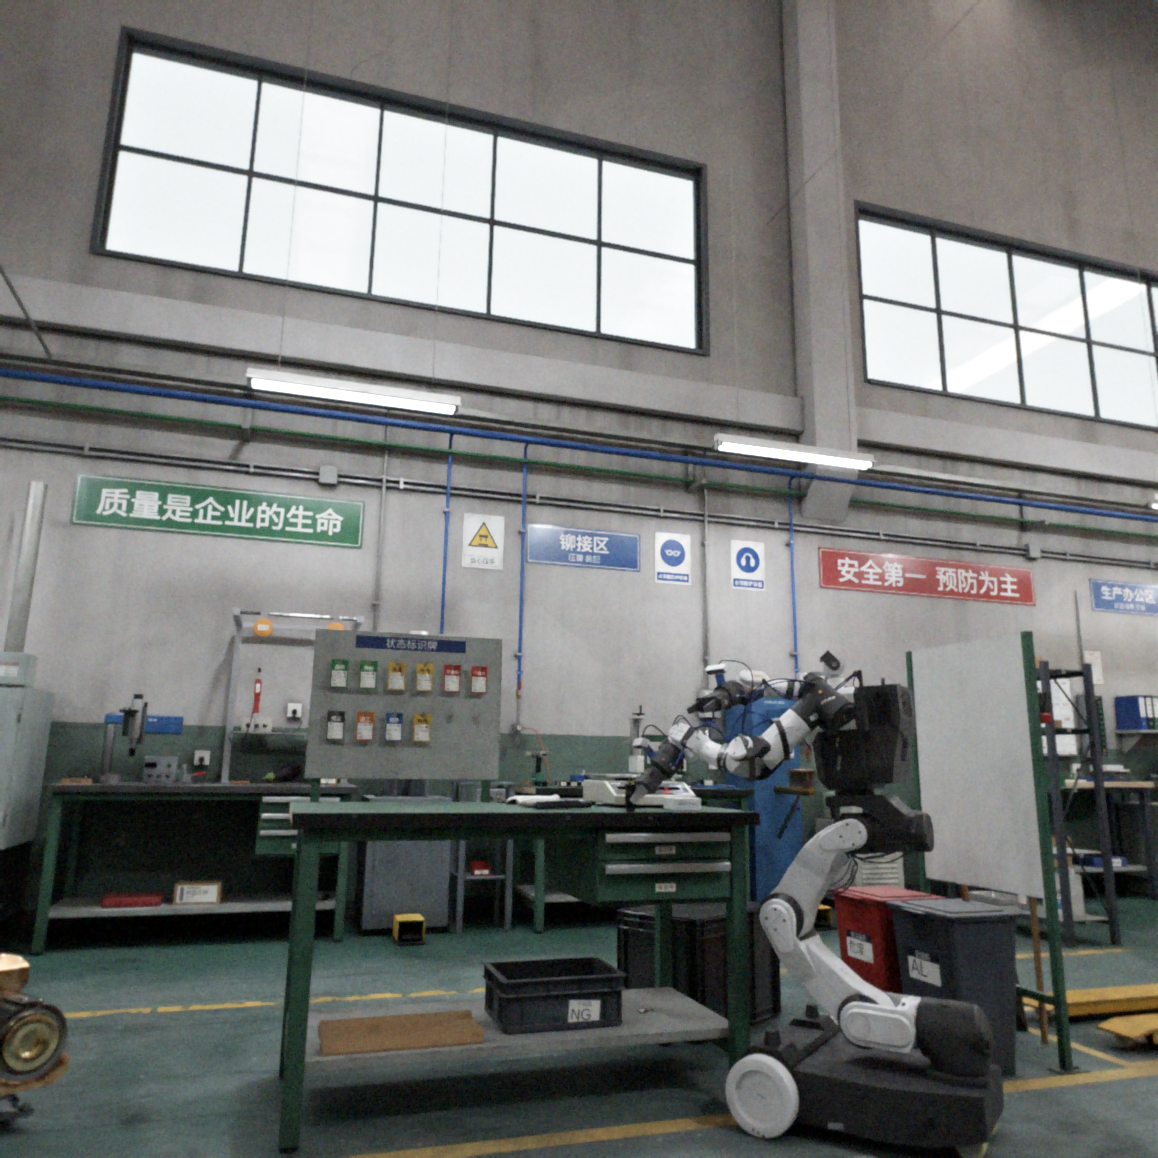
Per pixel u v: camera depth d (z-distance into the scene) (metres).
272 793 5.062
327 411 6.074
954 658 3.679
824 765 2.709
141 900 4.859
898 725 2.623
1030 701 3.277
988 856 3.420
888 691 2.657
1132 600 8.307
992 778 3.432
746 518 7.164
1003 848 3.353
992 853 3.403
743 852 2.850
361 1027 2.588
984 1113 2.288
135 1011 3.575
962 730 3.603
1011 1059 2.990
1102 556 8.265
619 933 3.582
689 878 2.778
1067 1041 3.032
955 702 3.653
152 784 4.930
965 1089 2.352
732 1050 2.737
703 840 2.780
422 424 6.263
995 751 3.428
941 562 7.706
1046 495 8.107
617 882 2.705
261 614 5.359
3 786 4.591
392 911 5.237
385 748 3.170
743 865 2.841
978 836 3.477
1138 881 7.349
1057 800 5.328
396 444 6.310
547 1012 2.715
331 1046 2.464
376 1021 2.674
